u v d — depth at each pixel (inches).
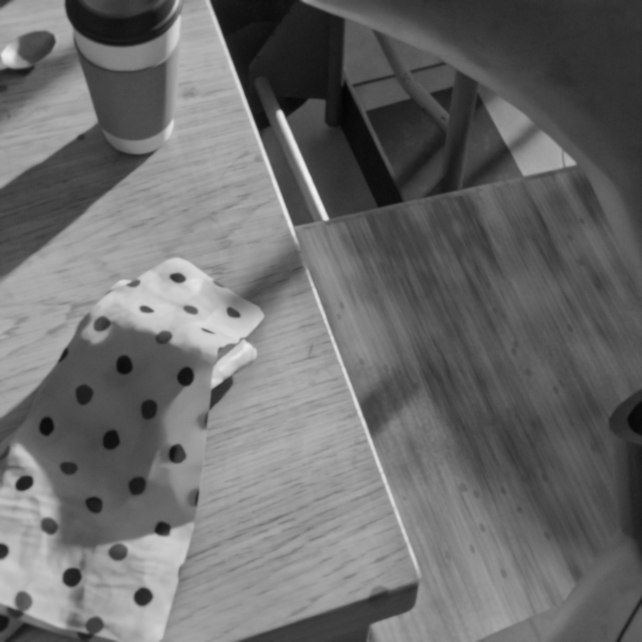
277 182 70.34
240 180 30.99
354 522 26.13
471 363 42.20
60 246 29.74
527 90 9.36
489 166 71.08
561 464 40.25
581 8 8.40
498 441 40.63
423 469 40.01
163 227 30.14
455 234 45.12
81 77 32.68
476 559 38.42
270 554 25.70
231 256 29.73
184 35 33.61
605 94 8.90
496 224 45.41
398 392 41.51
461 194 46.15
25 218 30.16
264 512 26.20
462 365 42.15
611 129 9.19
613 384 41.91
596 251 44.87
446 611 37.50
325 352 28.36
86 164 31.12
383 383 41.68
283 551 25.74
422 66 75.47
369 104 73.70
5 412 27.30
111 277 29.30
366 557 25.72
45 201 30.45
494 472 40.03
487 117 73.07
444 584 37.95
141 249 29.77
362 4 9.43
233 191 30.79
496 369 42.10
